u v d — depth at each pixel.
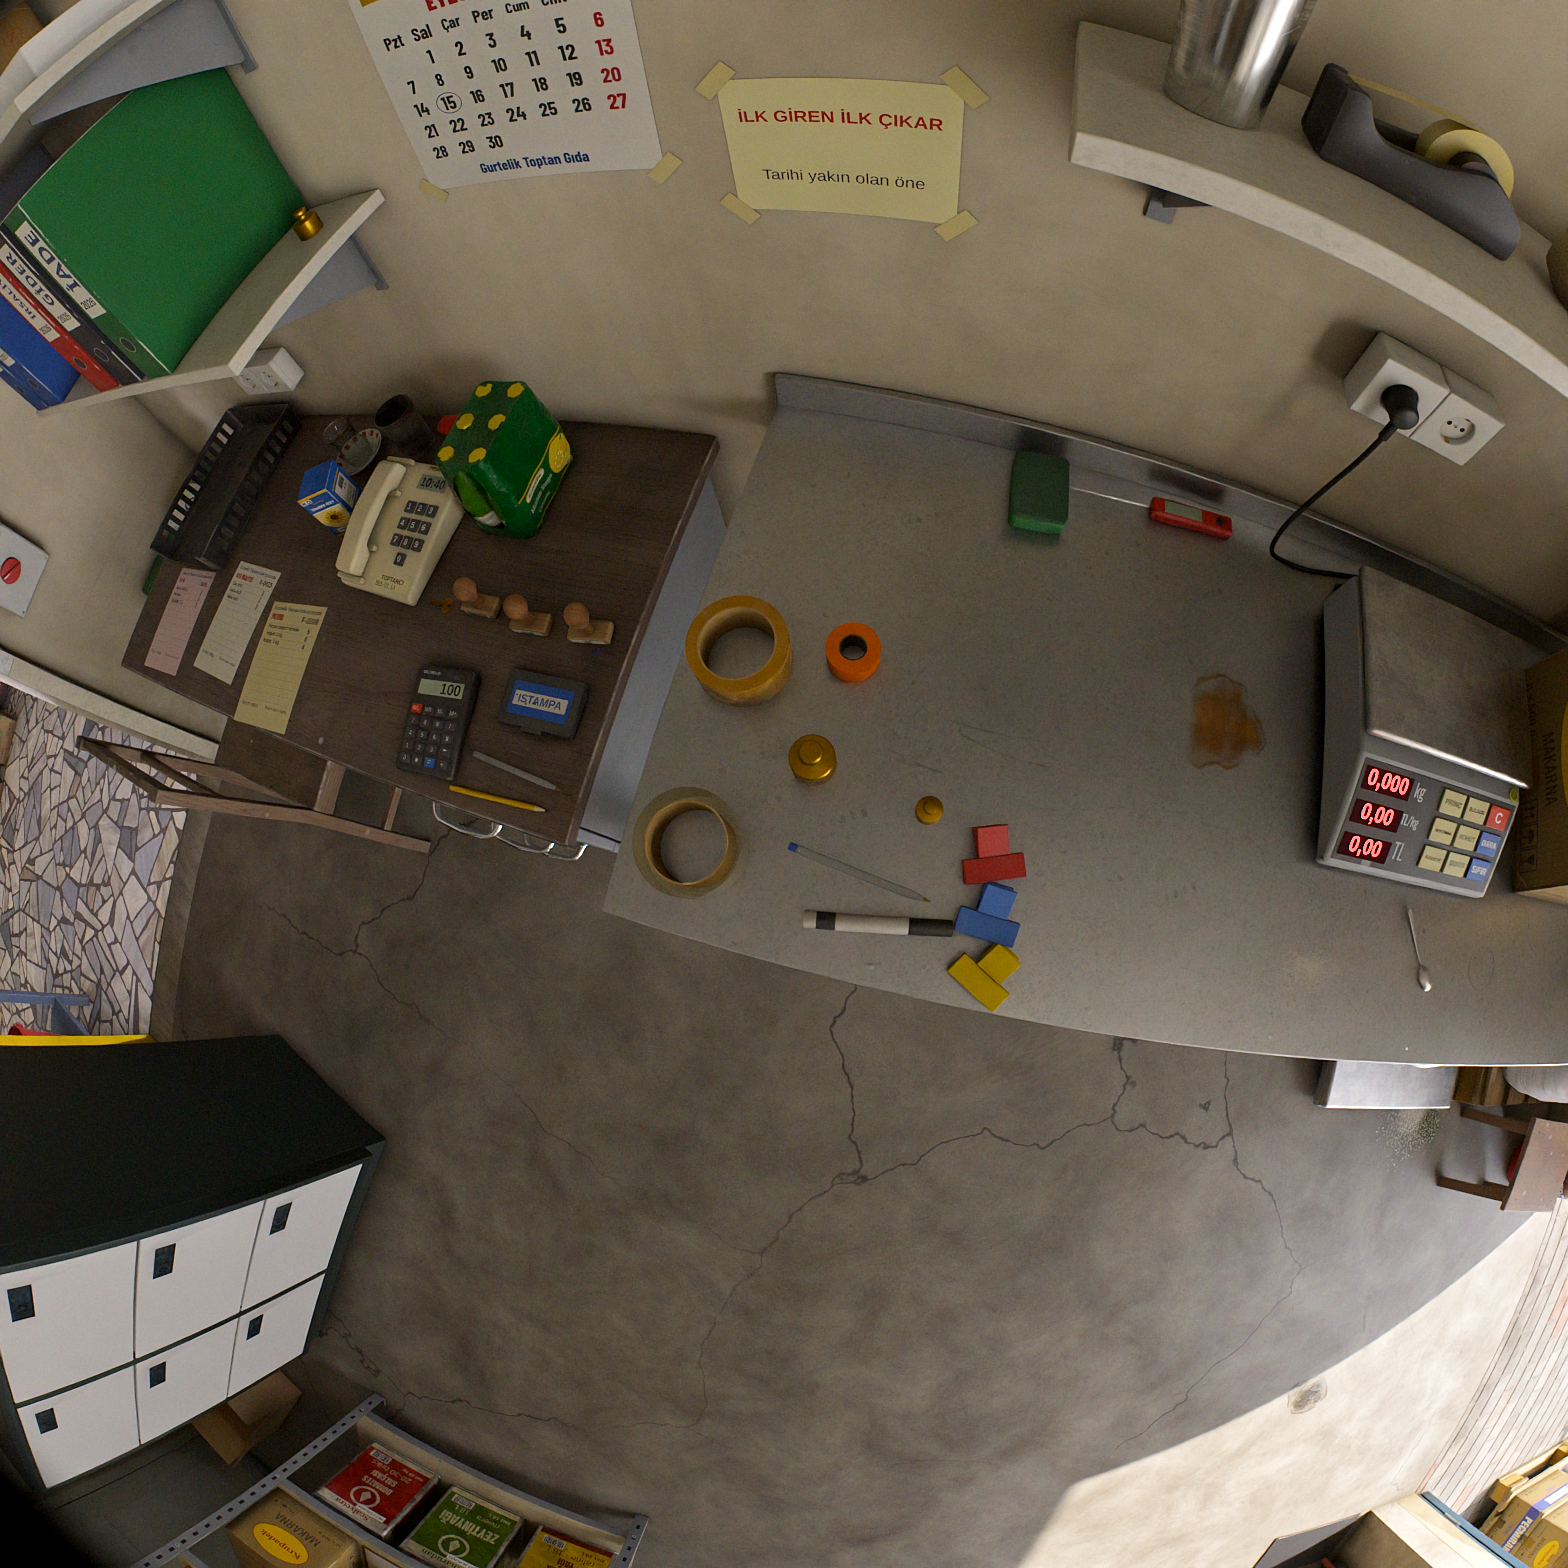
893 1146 1.331
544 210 0.554
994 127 0.405
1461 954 0.609
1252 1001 0.613
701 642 0.686
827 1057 1.389
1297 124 0.250
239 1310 0.731
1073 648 0.720
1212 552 0.753
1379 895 0.636
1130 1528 0.925
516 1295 1.204
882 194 0.498
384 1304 1.161
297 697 0.831
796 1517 1.000
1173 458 0.732
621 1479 1.029
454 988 1.426
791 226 0.554
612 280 0.656
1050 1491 1.007
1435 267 0.211
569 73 0.385
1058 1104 1.346
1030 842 0.666
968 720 0.700
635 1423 1.099
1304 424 0.599
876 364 0.726
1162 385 0.630
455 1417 1.058
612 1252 1.253
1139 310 0.548
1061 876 0.656
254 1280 0.788
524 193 0.530
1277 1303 1.147
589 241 0.598
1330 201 0.220
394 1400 1.052
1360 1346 1.060
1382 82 0.229
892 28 0.332
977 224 0.509
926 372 0.720
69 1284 0.302
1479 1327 0.993
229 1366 0.662
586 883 1.496
